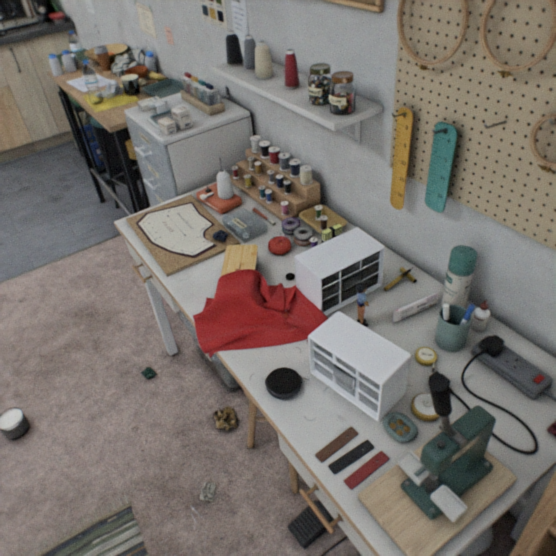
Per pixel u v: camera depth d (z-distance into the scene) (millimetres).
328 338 1155
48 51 3799
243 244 1694
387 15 1242
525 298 1250
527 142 1042
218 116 1987
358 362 1095
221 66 1760
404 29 1186
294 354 1305
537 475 1009
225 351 1333
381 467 1050
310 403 1186
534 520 1010
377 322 1367
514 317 1307
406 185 1443
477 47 1047
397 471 1017
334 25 1415
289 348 1322
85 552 1683
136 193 2464
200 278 1576
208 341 1349
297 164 1776
